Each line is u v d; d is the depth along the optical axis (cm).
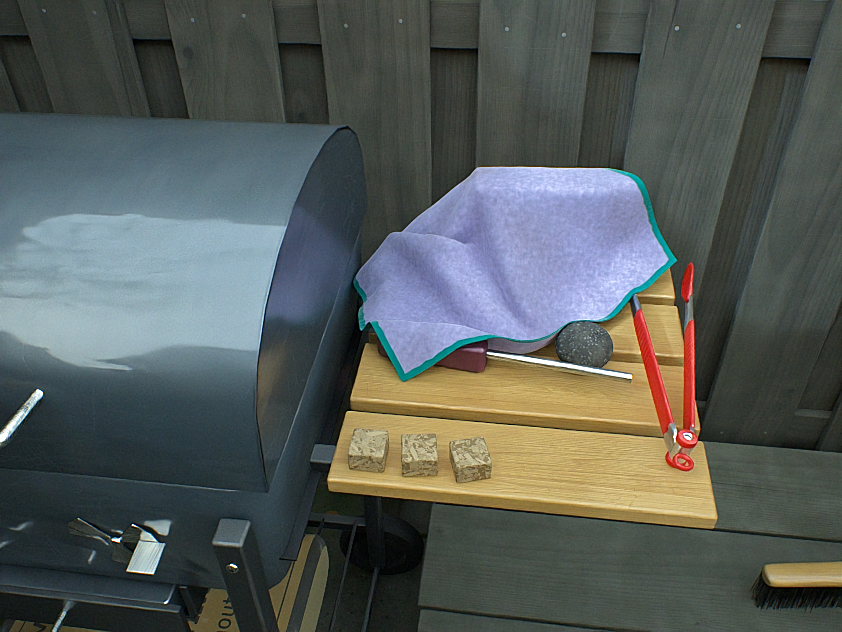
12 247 57.8
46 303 55.5
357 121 106.6
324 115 110.5
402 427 64.5
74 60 106.5
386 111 105.1
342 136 73.3
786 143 101.5
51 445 57.7
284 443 60.9
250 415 53.4
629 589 109.5
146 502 61.0
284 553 68.8
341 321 81.2
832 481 123.3
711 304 122.1
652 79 97.5
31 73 112.5
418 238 77.4
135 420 55.1
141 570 63.4
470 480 59.9
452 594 109.5
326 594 139.6
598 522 118.3
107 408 54.8
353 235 81.4
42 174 63.2
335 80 103.3
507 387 67.9
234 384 53.3
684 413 63.9
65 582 78.0
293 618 104.0
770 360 123.2
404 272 80.0
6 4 104.4
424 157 108.7
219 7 99.1
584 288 75.7
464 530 117.7
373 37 98.9
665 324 74.1
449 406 66.3
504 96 101.5
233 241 56.8
